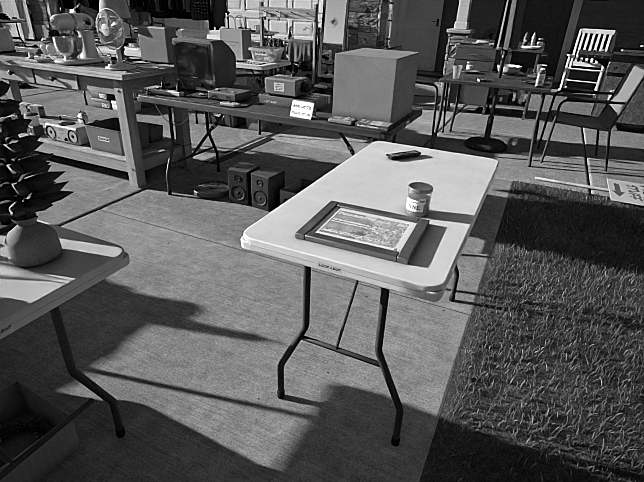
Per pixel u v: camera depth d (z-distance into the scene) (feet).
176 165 13.488
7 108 3.325
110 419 5.411
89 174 12.581
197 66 10.569
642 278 8.581
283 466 4.946
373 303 7.671
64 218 10.113
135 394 5.760
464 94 21.165
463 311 7.597
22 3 42.277
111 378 5.984
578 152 16.187
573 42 30.156
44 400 5.042
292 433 5.325
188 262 8.637
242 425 5.400
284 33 33.695
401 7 32.893
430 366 6.387
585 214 11.325
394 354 6.579
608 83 18.539
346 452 5.126
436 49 33.296
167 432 5.278
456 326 7.200
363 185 5.755
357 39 30.437
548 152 16.056
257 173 10.621
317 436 5.301
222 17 31.855
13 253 3.713
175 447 5.107
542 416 5.670
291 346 5.292
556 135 18.243
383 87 8.273
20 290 3.506
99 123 12.372
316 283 8.151
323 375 6.163
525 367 6.365
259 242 4.364
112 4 11.820
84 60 11.427
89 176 12.446
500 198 12.058
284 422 5.459
